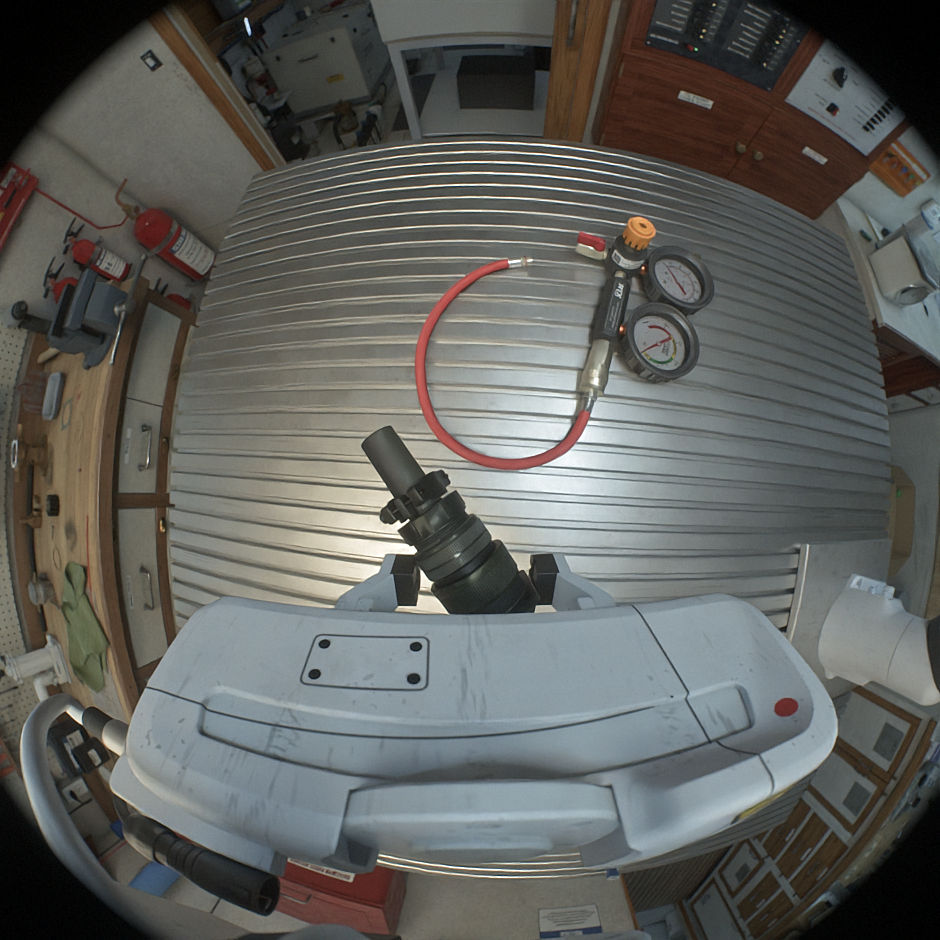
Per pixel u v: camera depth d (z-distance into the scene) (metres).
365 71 1.037
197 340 0.432
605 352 0.353
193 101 0.377
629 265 0.345
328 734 0.061
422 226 0.407
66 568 0.444
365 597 0.118
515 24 0.508
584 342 0.387
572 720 0.067
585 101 0.541
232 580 0.413
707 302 0.337
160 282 0.936
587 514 0.381
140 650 0.543
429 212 0.408
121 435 0.535
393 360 0.405
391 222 0.410
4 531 0.379
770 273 0.370
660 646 0.082
